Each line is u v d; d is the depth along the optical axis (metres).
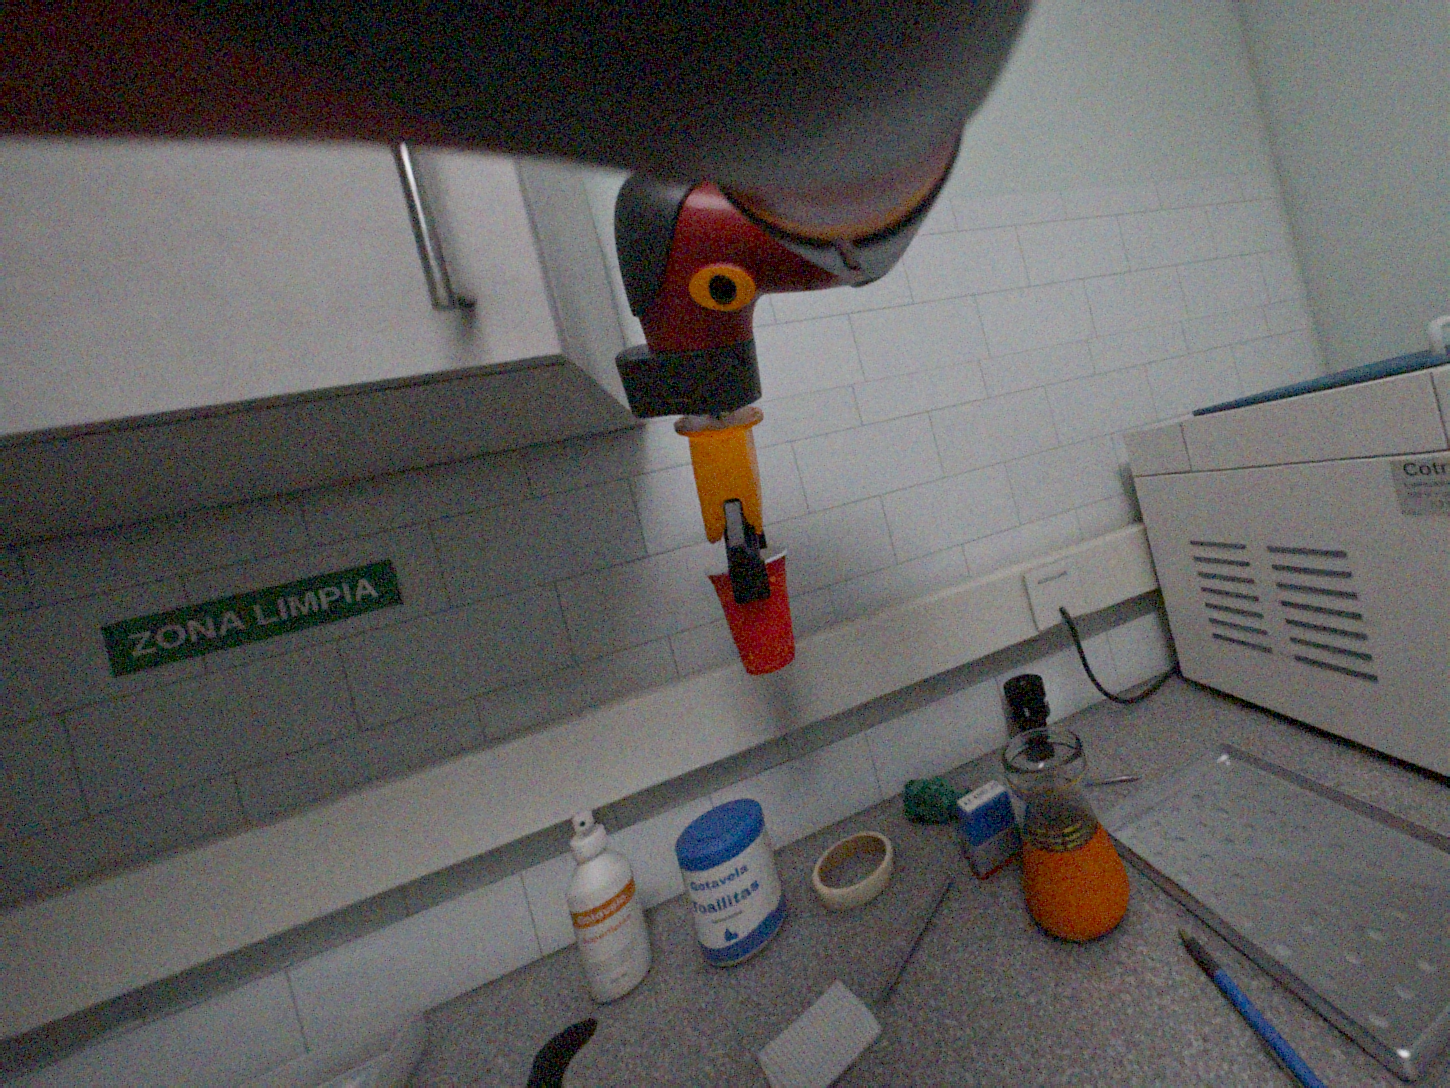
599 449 0.665
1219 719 0.735
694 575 0.688
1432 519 0.486
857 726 0.738
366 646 0.582
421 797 0.553
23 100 0.054
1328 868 0.475
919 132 0.088
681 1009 0.501
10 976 0.459
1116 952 0.452
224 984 0.529
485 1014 0.553
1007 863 0.576
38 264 0.300
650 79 0.051
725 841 0.540
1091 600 0.817
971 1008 0.436
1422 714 0.532
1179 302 0.969
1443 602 0.493
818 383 0.755
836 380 0.763
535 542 0.637
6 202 0.297
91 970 0.473
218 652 0.545
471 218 0.365
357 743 0.574
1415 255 0.910
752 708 0.657
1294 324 1.055
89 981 0.473
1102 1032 0.395
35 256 0.299
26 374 0.295
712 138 0.062
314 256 0.337
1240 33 1.078
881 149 0.086
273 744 0.553
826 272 0.410
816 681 0.683
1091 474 0.884
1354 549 0.555
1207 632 0.772
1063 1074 0.376
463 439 0.531
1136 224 0.951
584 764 0.599
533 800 0.582
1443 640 0.500
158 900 0.489
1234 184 1.032
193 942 0.494
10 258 0.296
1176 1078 0.358
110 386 0.305
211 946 0.498
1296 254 1.082
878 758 0.743
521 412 0.489
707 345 0.424
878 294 0.792
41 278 0.300
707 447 0.447
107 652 0.519
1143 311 0.942
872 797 0.737
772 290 0.432
